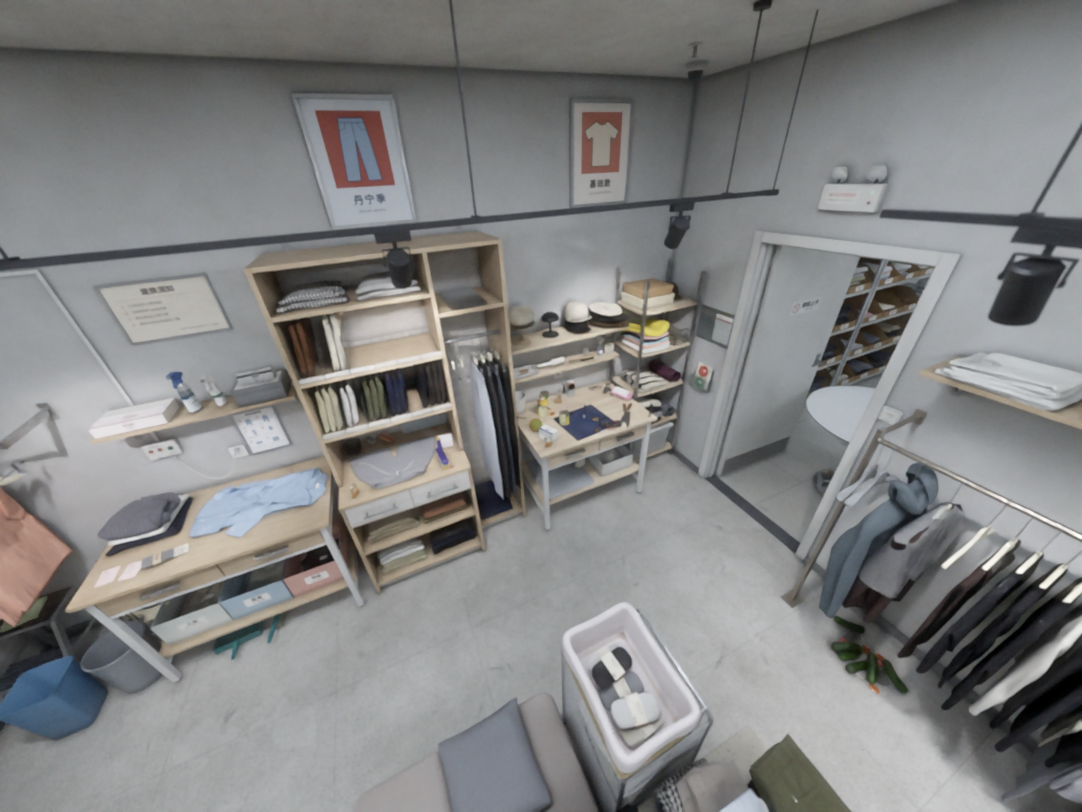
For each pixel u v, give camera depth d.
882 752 1.794
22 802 1.784
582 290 2.883
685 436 3.506
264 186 1.859
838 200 1.909
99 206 1.664
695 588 2.530
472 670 2.172
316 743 1.922
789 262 2.483
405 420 2.267
